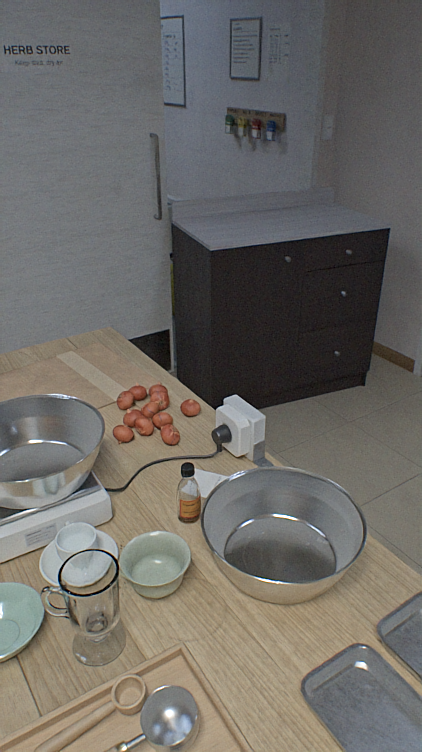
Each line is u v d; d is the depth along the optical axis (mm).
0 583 823
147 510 1013
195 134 4347
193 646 781
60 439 1063
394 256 3105
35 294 2579
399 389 3059
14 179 2332
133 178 2613
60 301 2660
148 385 1385
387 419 2810
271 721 693
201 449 1169
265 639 790
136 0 2312
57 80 2270
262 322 2624
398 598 849
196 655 769
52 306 2648
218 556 809
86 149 2443
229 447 1137
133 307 2893
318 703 711
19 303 2555
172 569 879
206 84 4067
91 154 2463
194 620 817
